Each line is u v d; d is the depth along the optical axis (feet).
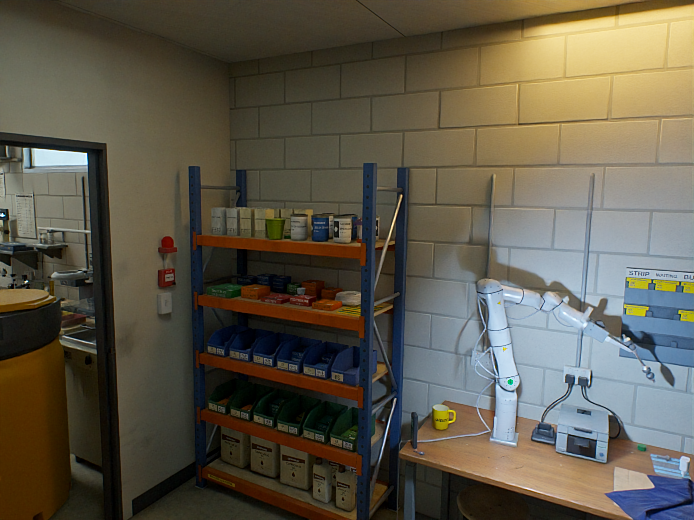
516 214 8.100
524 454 7.122
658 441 7.447
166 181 9.429
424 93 8.640
